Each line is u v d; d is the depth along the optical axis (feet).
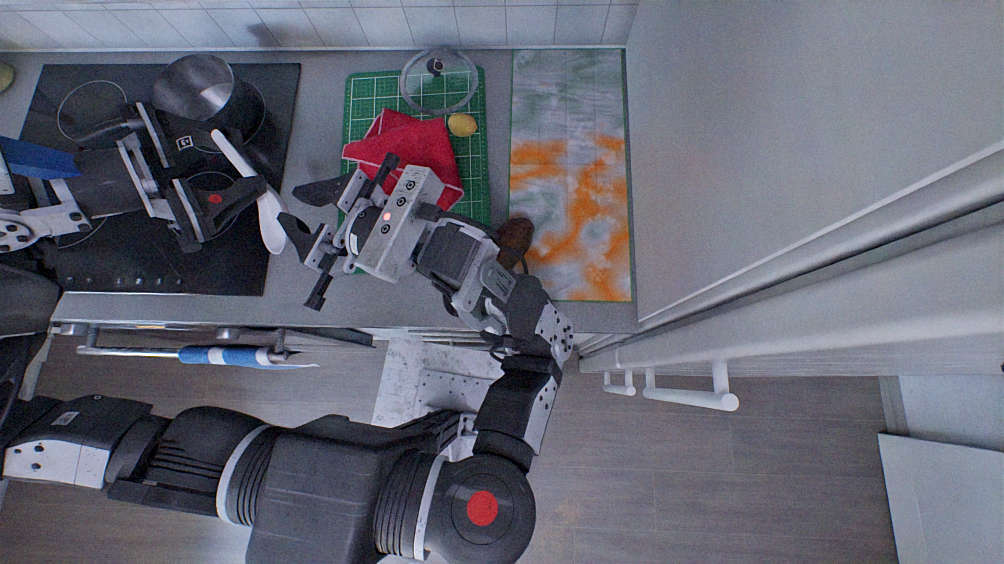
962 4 0.639
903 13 0.739
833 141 0.901
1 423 1.181
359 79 2.833
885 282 0.800
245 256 2.555
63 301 2.552
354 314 2.464
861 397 5.013
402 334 4.197
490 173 2.644
